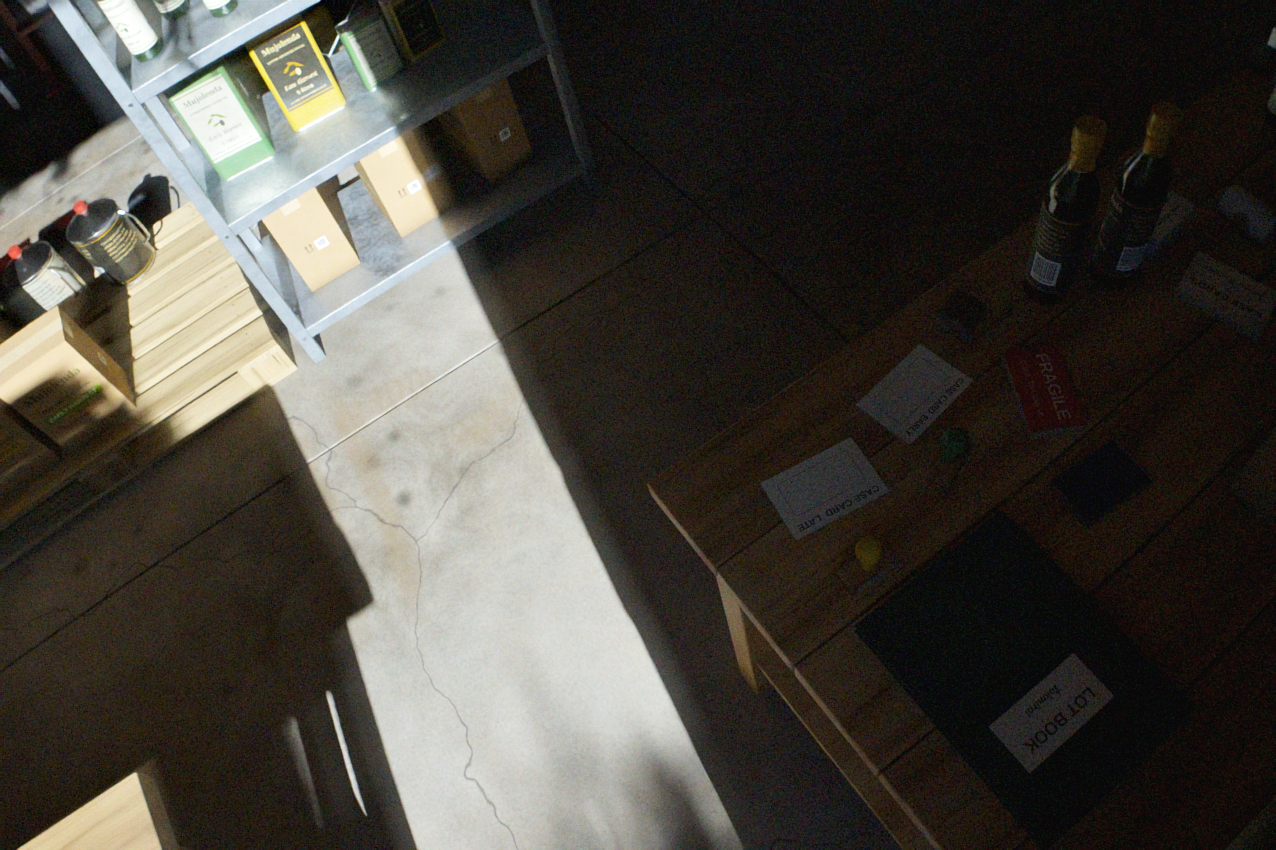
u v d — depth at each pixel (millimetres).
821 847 1514
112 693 1922
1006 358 1049
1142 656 825
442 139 2586
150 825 930
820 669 907
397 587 1948
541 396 2159
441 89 2051
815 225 2302
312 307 2302
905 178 2340
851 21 2760
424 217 2378
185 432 2285
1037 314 1091
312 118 2066
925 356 1084
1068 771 783
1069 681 827
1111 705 806
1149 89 2384
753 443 1066
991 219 2214
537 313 2305
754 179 2432
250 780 1758
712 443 1076
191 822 1725
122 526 2180
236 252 1984
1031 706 822
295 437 2230
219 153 1960
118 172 3088
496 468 2071
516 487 2034
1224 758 774
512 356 2243
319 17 3401
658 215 2420
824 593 950
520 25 2144
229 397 2321
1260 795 747
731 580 978
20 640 2046
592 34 2955
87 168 3159
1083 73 2461
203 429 2299
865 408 1060
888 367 1089
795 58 2697
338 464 2159
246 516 2125
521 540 1958
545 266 2391
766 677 1622
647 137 2605
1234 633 836
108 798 955
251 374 2274
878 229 2259
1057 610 868
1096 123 879
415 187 2293
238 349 2247
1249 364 997
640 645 1782
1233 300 1030
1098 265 1076
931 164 2353
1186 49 2457
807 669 910
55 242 2935
